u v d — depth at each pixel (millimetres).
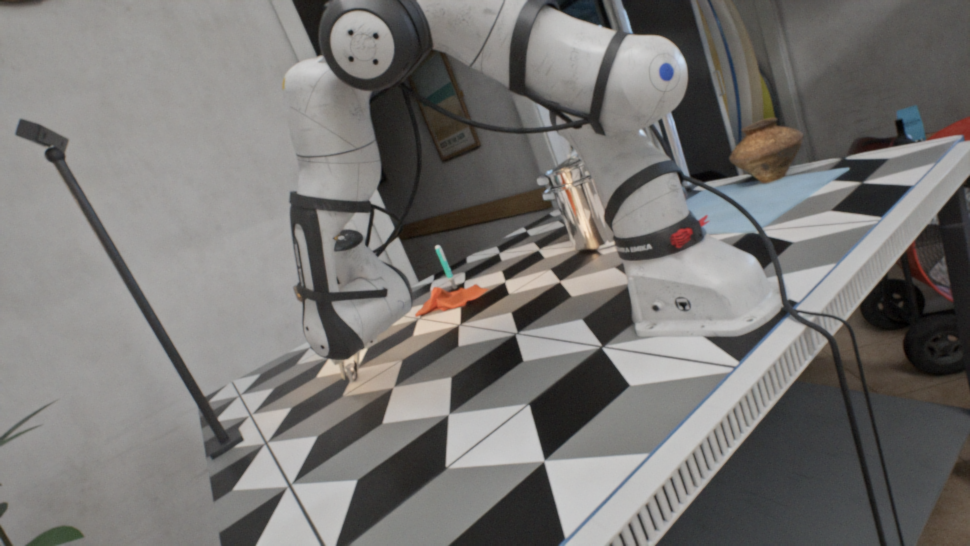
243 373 1673
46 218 1398
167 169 1569
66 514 1400
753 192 1190
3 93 1356
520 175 2945
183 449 1567
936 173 882
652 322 729
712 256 669
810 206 962
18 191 1367
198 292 1606
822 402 1423
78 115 1447
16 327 1355
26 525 1352
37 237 1386
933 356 1643
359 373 1066
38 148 1394
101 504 1446
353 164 659
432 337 1106
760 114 4163
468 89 2952
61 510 1395
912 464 1133
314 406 980
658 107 592
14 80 1370
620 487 464
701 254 673
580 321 866
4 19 1363
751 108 4063
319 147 638
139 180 1526
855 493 1120
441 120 3267
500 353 869
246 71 1712
